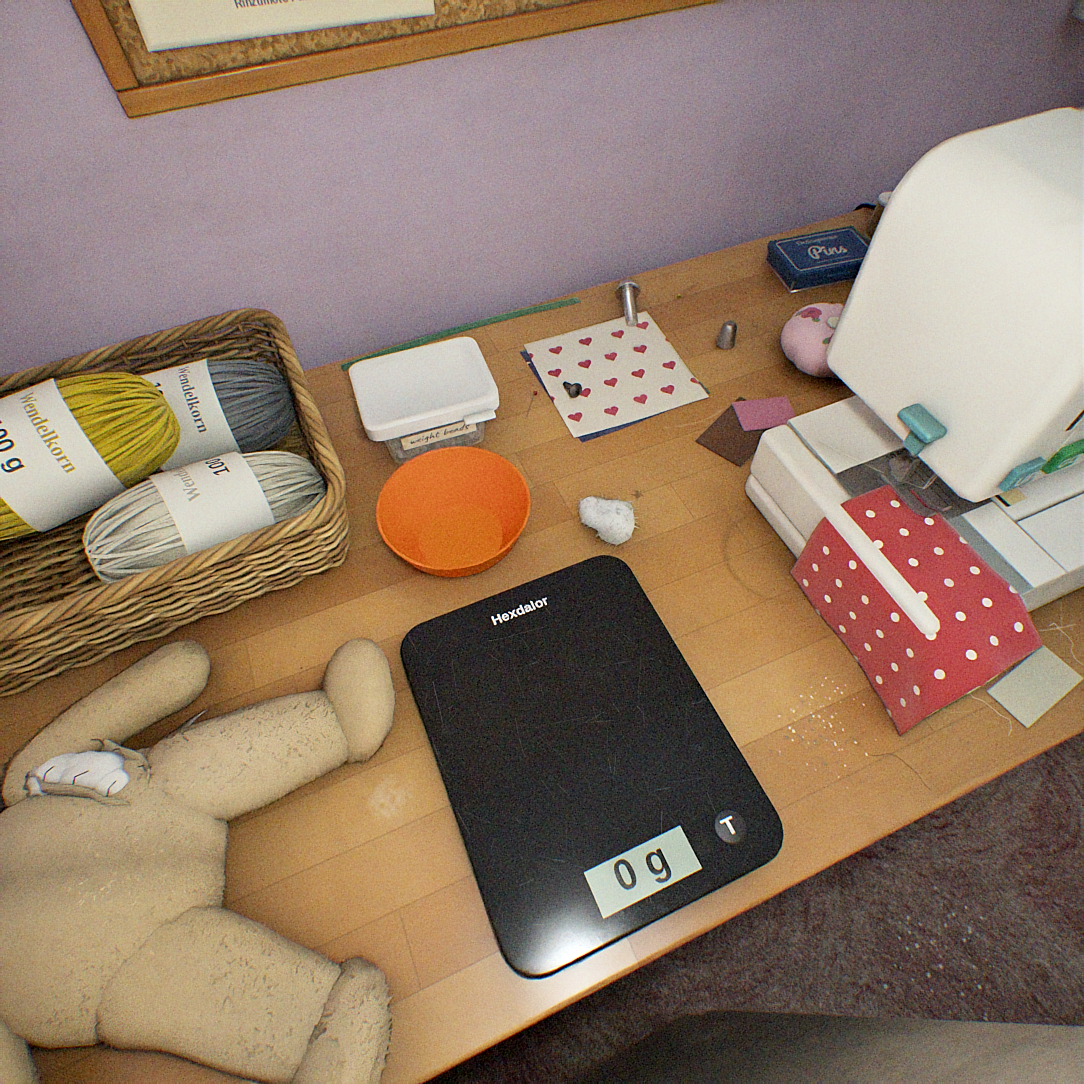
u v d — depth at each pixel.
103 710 0.403
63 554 0.513
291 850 0.395
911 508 0.423
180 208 0.515
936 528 0.423
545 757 0.405
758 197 0.733
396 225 0.594
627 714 0.419
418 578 0.499
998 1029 0.297
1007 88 0.758
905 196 0.306
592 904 0.360
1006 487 0.318
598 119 0.594
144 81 0.440
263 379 0.516
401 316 0.666
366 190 0.561
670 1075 0.572
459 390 0.522
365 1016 0.323
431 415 0.504
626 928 0.354
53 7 0.406
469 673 0.436
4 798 0.377
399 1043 0.343
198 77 0.446
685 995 0.971
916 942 1.001
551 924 0.355
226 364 0.519
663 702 0.423
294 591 0.495
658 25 0.554
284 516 0.459
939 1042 0.312
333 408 0.601
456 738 0.413
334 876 0.387
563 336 0.649
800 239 0.695
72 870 0.338
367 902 0.379
